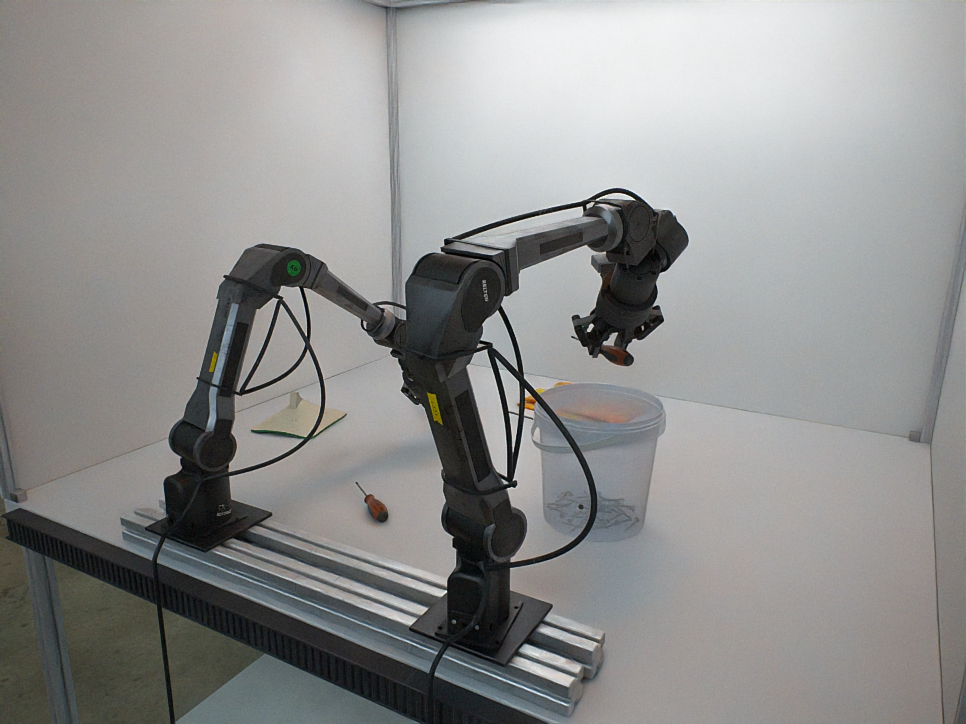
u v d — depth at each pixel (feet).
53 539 3.800
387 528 3.868
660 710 2.629
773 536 3.837
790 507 4.156
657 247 3.089
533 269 6.349
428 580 3.173
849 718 2.611
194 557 3.478
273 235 5.634
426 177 6.666
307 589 3.120
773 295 5.431
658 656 2.909
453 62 6.268
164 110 4.685
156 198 4.722
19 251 4.048
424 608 2.971
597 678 2.783
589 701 2.667
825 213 5.138
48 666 4.441
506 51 6.011
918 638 3.049
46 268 4.186
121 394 4.707
